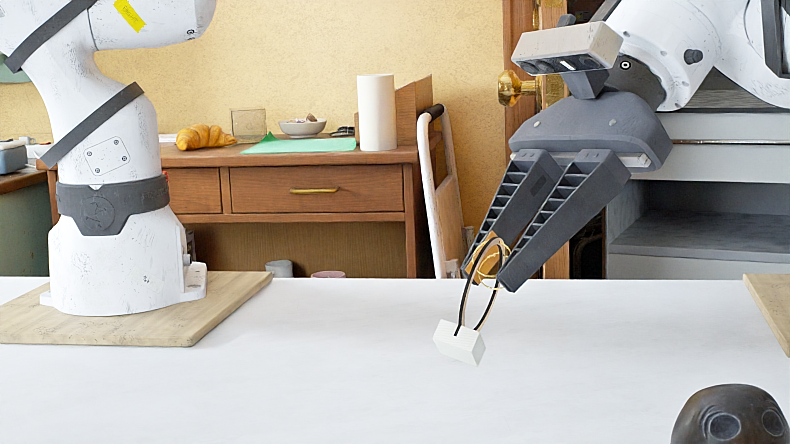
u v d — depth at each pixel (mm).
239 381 915
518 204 767
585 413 807
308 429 799
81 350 1025
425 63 2435
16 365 986
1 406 877
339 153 2071
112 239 1101
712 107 1891
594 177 713
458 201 2436
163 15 1075
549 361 933
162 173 1158
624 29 764
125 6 1063
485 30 2396
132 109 1095
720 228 2145
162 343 1023
